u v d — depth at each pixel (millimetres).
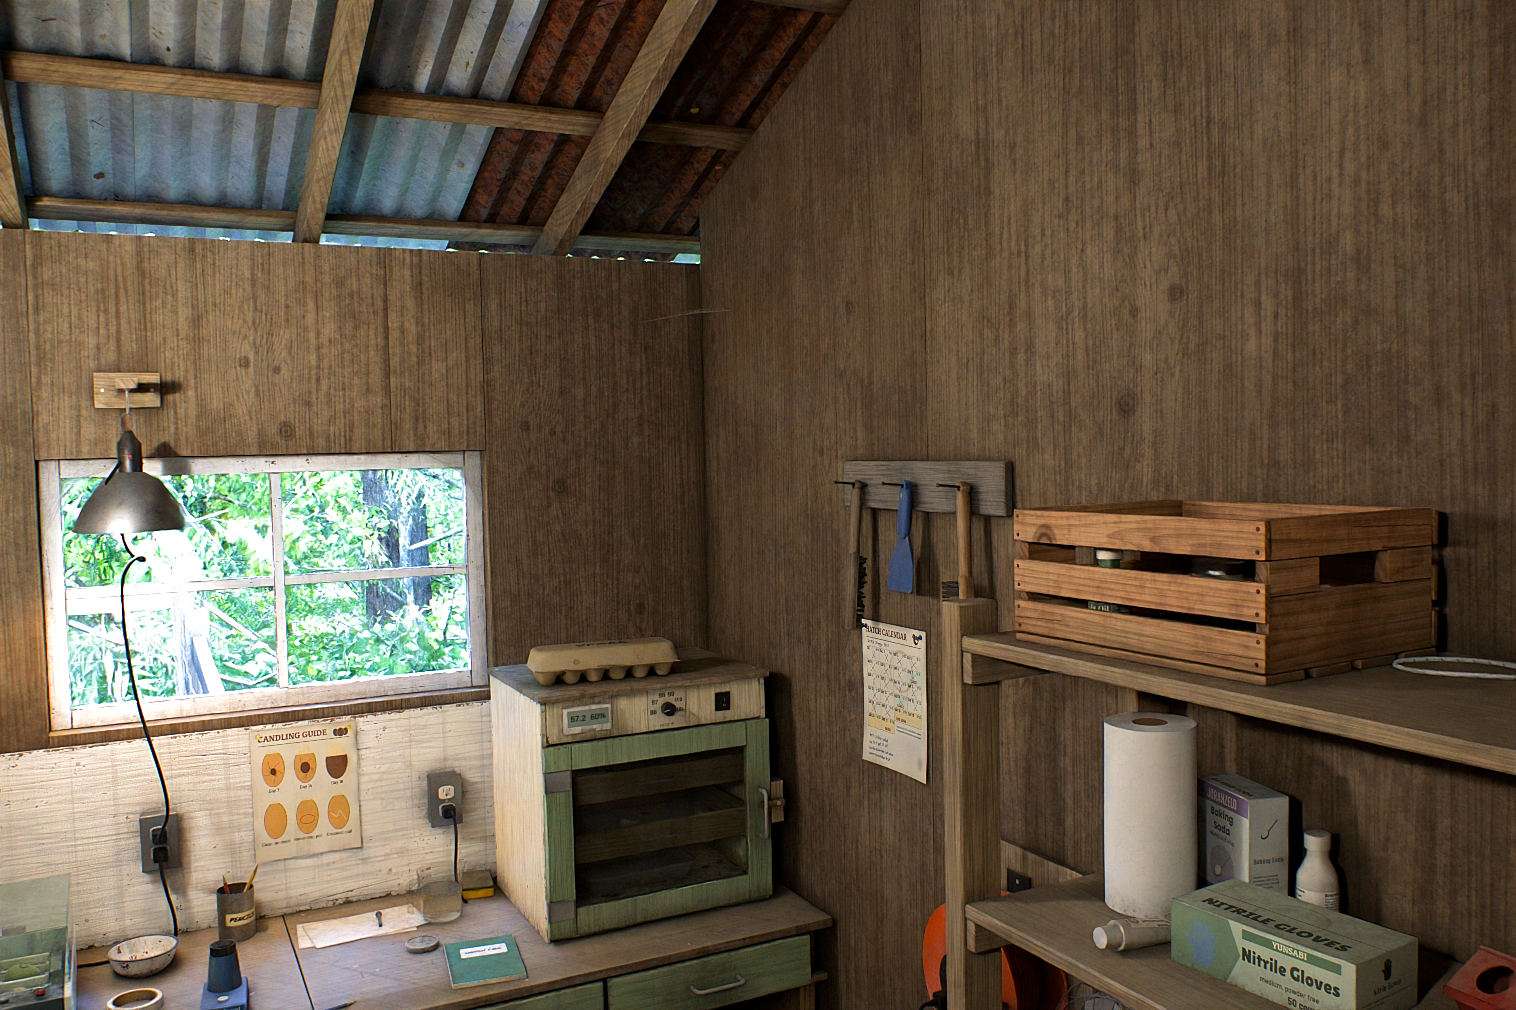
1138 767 1462
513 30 2309
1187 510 1579
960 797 1531
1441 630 1331
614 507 2936
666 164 2851
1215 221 1588
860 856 2451
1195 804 1481
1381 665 1251
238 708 2604
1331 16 1420
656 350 2974
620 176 2879
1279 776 1532
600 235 3064
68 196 2560
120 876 2457
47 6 2038
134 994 2194
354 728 2657
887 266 2279
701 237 3008
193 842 2518
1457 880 1324
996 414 2010
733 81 2579
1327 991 1187
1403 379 1360
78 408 2410
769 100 2687
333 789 2642
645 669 2574
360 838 2667
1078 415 1835
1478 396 1283
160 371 2476
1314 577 1196
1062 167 1843
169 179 2542
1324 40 1430
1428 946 1358
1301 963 1211
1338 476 1440
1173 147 1646
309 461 2656
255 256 2552
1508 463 1258
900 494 2177
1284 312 1498
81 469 2454
